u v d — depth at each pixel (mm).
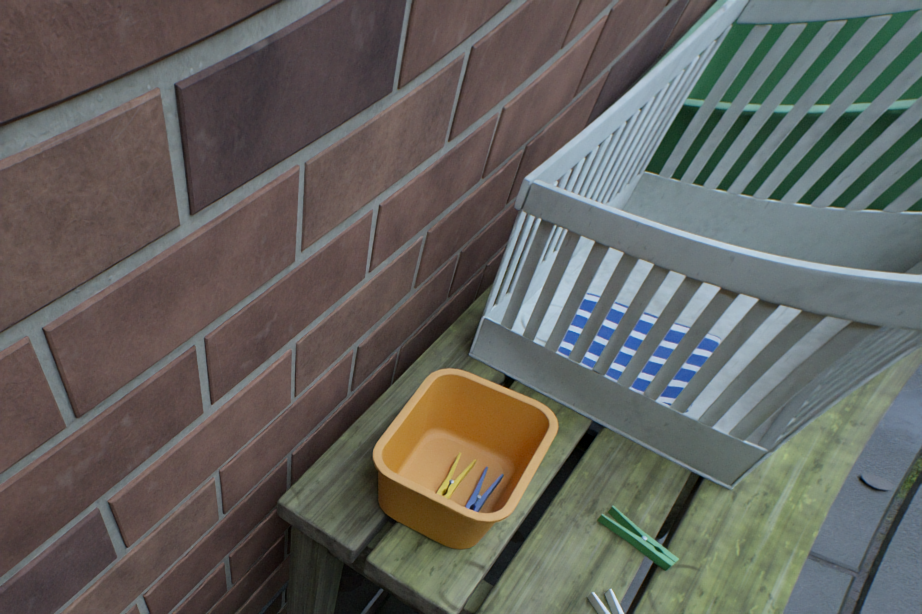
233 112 345
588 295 770
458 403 620
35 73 255
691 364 702
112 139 294
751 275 502
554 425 563
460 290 845
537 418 581
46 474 375
